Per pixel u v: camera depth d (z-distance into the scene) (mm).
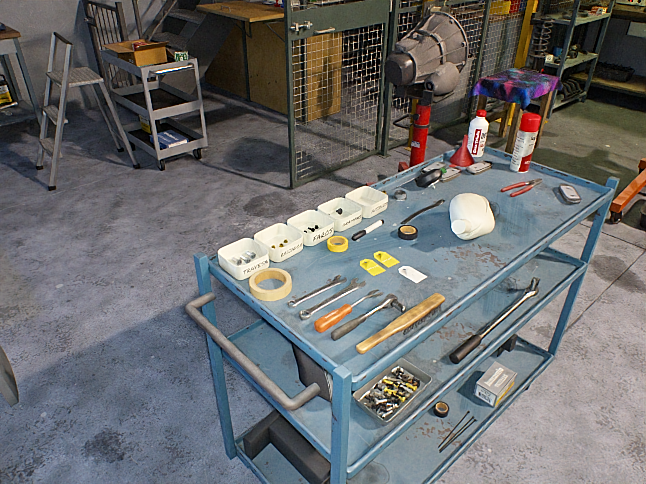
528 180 1762
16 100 4609
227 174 3876
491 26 4569
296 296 1224
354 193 1599
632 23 4885
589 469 1851
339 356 1061
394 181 1740
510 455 1896
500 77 4030
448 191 1688
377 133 4077
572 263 1862
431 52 2864
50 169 3924
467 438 1783
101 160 4071
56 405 2069
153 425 1993
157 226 3236
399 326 1079
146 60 3683
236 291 1230
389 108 3964
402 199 1633
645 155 4244
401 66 2827
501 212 1573
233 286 1232
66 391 2129
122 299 2631
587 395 2134
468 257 1368
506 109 4410
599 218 1740
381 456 1722
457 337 1537
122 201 3507
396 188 1703
